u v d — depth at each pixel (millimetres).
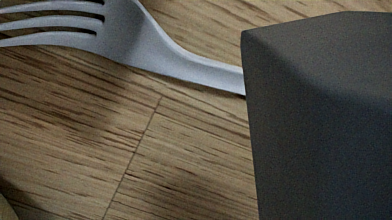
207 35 150
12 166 185
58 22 142
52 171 186
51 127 173
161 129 172
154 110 167
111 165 183
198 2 143
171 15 146
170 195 191
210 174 184
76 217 201
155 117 169
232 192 189
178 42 151
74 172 186
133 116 169
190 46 152
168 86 161
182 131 172
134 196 192
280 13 144
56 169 185
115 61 156
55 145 178
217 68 141
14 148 180
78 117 170
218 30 149
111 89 163
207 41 151
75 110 168
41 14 147
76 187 191
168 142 175
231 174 184
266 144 50
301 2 142
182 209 196
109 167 184
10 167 186
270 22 146
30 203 197
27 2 145
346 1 141
